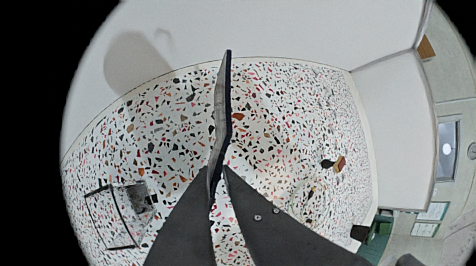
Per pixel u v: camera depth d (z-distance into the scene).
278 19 0.160
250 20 0.143
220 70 0.109
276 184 0.298
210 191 0.083
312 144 0.377
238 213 0.054
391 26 0.140
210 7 0.077
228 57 0.080
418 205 0.538
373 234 1.841
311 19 0.172
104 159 0.073
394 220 1.579
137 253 0.084
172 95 0.176
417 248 0.854
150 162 0.150
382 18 0.119
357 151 0.582
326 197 0.406
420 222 1.032
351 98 0.614
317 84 0.426
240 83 0.261
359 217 0.608
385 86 0.549
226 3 0.083
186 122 0.196
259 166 0.277
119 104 0.096
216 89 0.142
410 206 0.613
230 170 0.100
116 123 0.096
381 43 0.278
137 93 0.124
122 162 0.108
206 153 0.217
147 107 0.144
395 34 0.179
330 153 0.429
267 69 0.305
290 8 0.130
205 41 0.149
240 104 0.260
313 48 0.321
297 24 0.187
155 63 0.114
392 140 0.662
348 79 0.648
